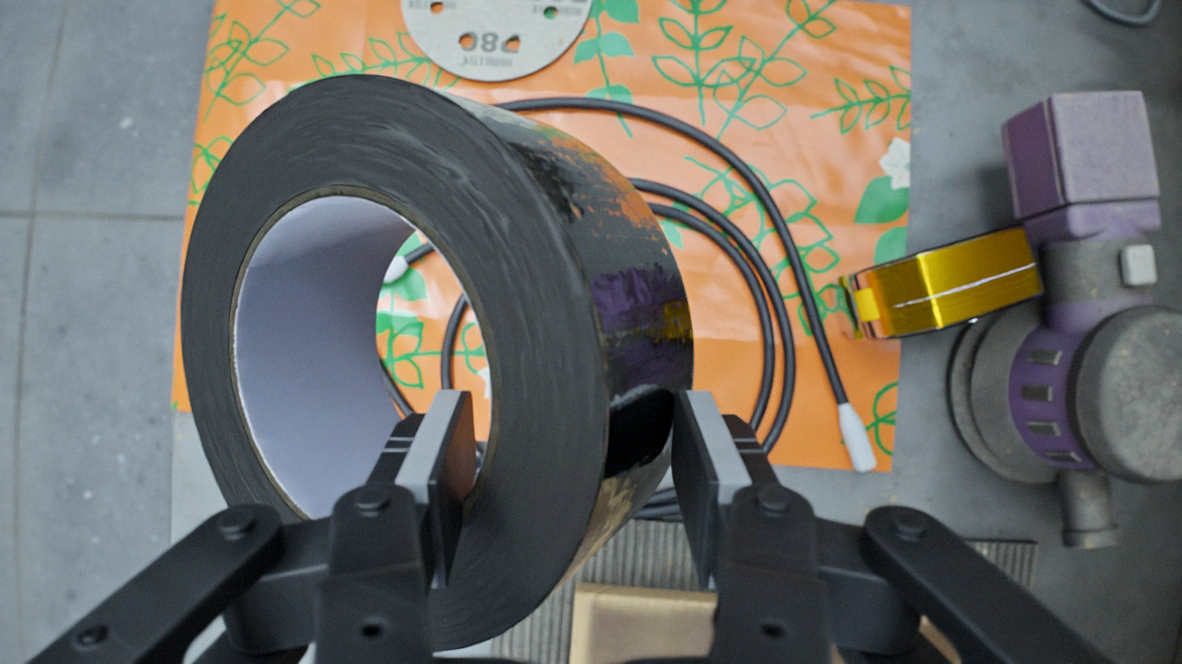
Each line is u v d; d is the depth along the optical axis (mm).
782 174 392
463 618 129
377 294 190
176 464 410
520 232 109
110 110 1353
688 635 364
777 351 392
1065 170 298
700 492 109
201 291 155
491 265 113
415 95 116
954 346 388
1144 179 295
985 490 386
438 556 107
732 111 395
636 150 397
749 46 395
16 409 1360
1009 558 377
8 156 1366
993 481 386
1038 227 325
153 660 67
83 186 1355
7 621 1358
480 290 115
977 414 361
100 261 1351
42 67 1365
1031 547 377
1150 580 380
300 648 94
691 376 147
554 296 108
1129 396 270
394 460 114
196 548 83
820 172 391
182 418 410
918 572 80
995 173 387
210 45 411
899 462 389
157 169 1346
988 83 388
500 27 397
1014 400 337
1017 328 350
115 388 1346
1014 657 66
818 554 91
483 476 121
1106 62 384
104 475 1346
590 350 106
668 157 396
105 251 1350
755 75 394
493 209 111
